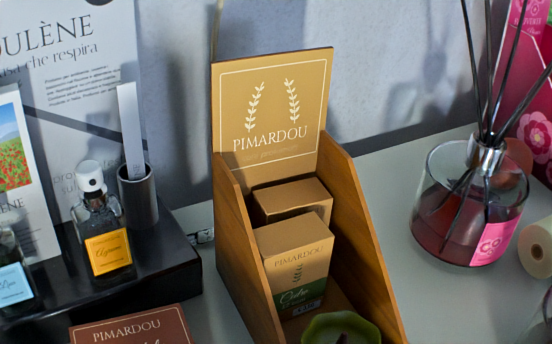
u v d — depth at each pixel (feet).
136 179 1.276
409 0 1.800
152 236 1.328
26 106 1.123
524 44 1.779
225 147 1.202
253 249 1.078
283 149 1.284
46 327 1.109
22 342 1.089
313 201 1.266
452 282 1.438
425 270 1.476
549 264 1.369
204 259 1.473
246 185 1.301
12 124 0.993
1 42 1.004
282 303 1.233
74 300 1.130
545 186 1.856
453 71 2.161
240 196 1.099
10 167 1.042
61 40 1.093
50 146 1.214
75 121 1.221
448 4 1.910
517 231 1.631
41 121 1.166
